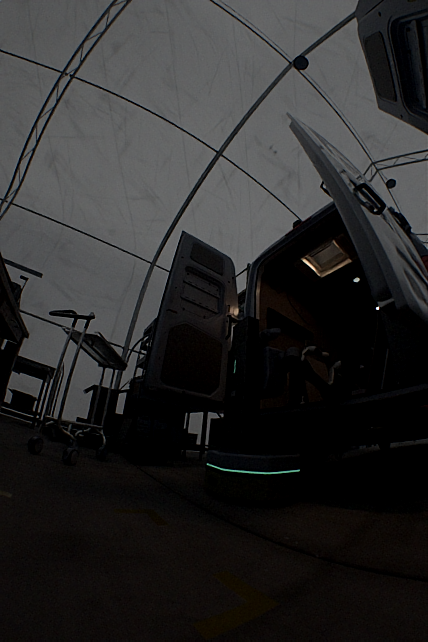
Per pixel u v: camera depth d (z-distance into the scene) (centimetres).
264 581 29.9
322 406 150.1
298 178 480.6
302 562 36.5
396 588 19.1
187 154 393.8
